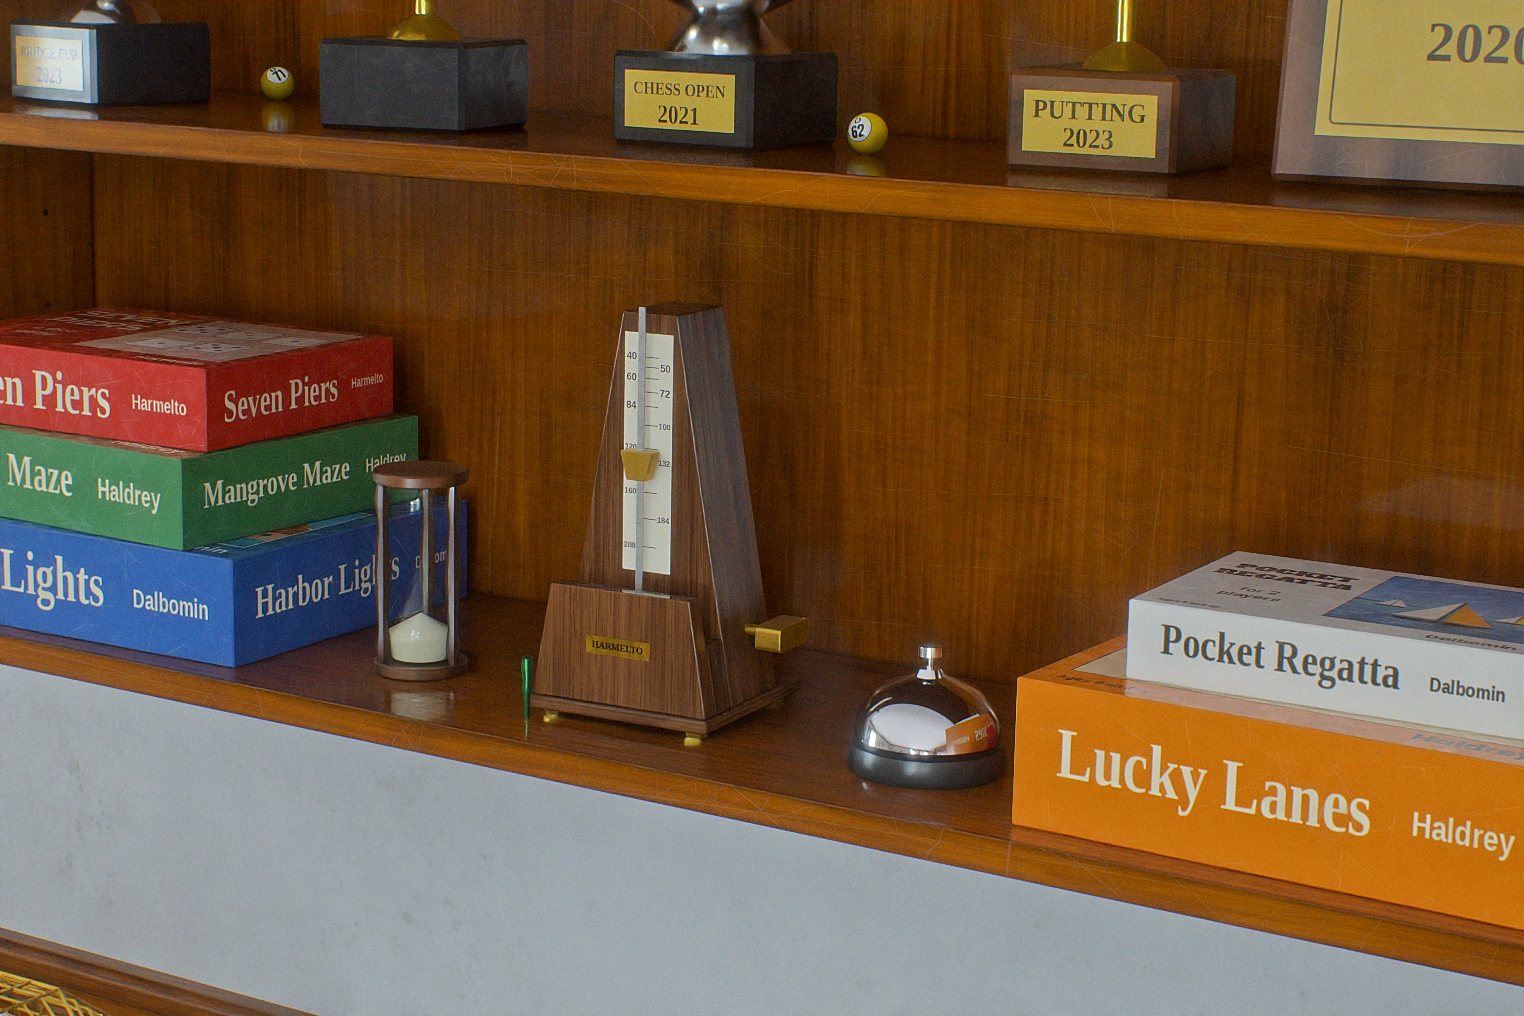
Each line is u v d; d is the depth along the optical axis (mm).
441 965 2012
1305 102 1409
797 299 1764
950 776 1510
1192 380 1633
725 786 1515
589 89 1823
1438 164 1385
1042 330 1678
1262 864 1382
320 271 1963
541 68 1840
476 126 1642
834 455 1767
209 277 2017
